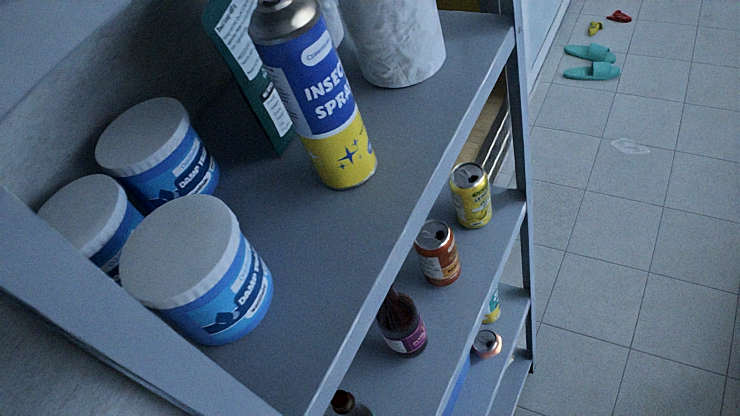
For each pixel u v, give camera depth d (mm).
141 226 470
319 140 515
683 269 1748
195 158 584
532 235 1098
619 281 1781
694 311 1653
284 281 522
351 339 477
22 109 526
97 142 573
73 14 194
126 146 552
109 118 622
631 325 1680
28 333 586
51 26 187
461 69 654
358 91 674
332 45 463
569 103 2336
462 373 1147
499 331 1249
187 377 295
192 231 450
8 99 180
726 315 1617
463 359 846
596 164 2100
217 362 484
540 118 2321
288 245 548
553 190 2074
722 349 1559
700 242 1790
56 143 569
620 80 2352
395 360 857
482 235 961
